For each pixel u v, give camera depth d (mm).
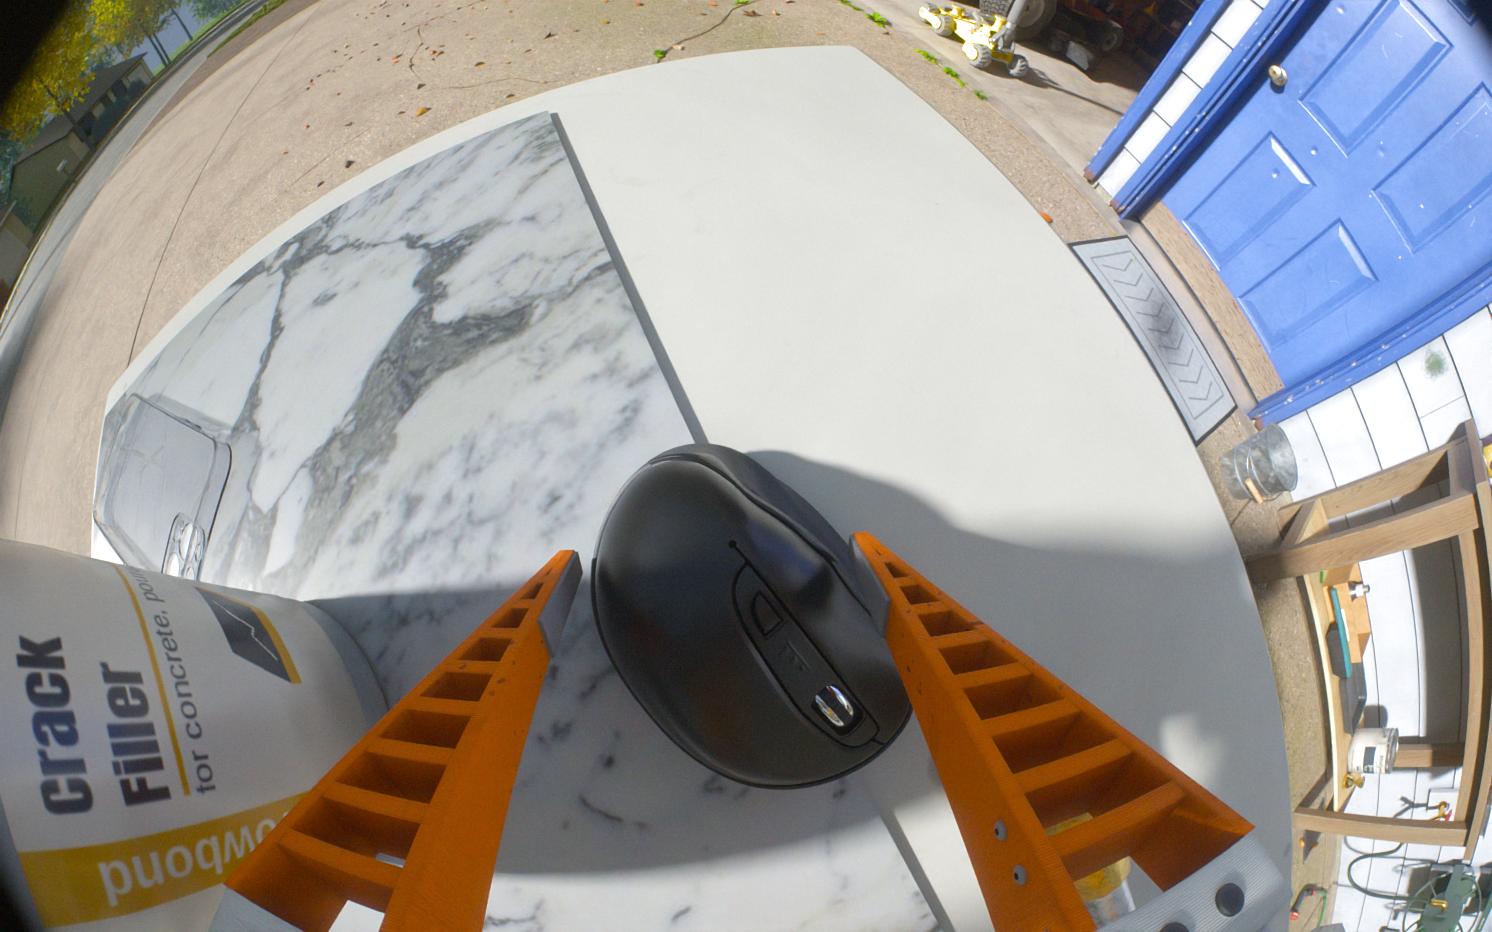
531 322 150
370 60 1347
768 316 162
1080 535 153
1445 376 374
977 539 148
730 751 100
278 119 1201
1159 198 1214
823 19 1568
